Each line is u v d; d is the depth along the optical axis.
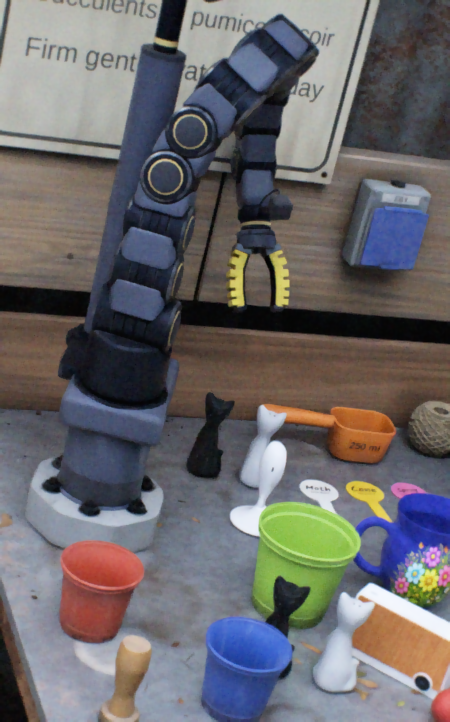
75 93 1.807
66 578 1.511
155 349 1.621
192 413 2.068
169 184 1.567
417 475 2.071
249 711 1.452
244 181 1.833
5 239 1.882
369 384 2.147
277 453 1.785
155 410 1.645
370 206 1.992
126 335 1.625
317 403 2.132
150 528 1.708
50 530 1.681
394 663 1.591
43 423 1.954
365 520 1.715
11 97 1.782
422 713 1.553
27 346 1.933
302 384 2.108
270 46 1.577
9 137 1.805
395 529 1.715
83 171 1.874
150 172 1.570
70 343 1.739
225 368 2.051
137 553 1.712
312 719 1.499
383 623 1.586
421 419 2.117
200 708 1.473
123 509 1.702
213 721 1.459
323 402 2.135
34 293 2.051
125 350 1.611
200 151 1.561
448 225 2.098
